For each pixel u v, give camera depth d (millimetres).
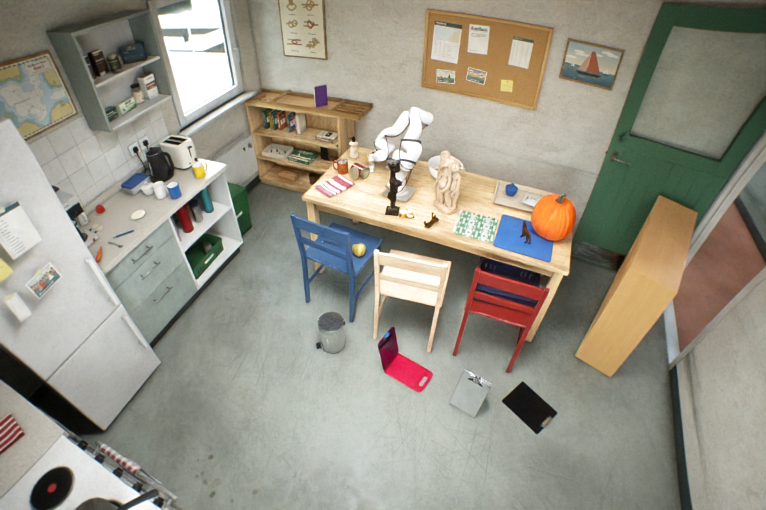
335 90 3461
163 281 2601
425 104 3209
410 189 2796
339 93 3466
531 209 2652
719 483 1716
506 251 2358
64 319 1812
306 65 3399
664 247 2164
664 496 1953
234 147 3560
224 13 3000
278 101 3556
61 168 2168
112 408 2258
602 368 2551
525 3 2374
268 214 3843
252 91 3586
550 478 2084
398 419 2394
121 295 2278
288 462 2197
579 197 3143
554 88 2673
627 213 2891
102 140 2380
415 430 2340
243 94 3540
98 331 2040
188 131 3020
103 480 1258
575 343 2754
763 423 1586
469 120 3140
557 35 2422
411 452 2242
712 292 3069
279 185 4158
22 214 1437
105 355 2125
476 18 2562
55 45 1883
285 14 3113
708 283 3148
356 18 2932
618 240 3075
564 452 2189
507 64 2696
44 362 1749
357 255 2736
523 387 2520
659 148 2465
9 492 1214
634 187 2734
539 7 2353
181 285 2785
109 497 1218
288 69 3498
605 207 2957
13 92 1787
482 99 2975
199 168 2634
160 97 2517
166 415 2377
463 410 2417
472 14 2572
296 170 4255
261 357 2712
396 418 2399
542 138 2967
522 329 2860
